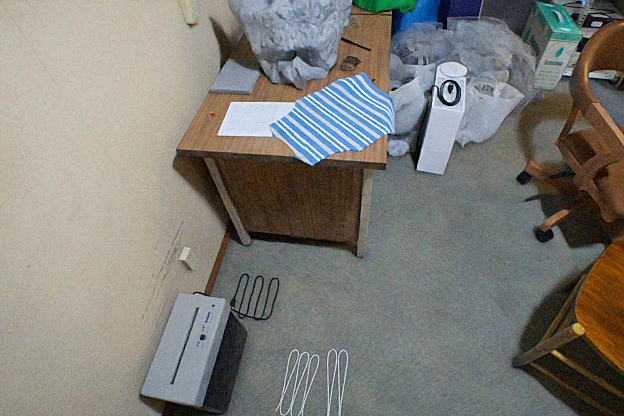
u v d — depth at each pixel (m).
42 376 0.679
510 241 1.590
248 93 1.173
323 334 1.380
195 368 0.990
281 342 1.368
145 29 0.920
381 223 1.688
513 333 1.337
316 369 1.298
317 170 1.156
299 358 1.328
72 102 0.711
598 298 0.962
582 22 2.018
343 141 1.005
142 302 1.025
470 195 1.764
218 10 1.334
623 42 1.304
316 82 1.199
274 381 1.281
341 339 1.364
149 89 0.970
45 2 0.613
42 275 0.673
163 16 0.992
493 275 1.492
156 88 1.002
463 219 1.678
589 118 1.213
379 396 1.232
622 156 1.078
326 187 1.222
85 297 0.795
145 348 1.054
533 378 1.231
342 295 1.476
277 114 1.102
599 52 1.307
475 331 1.352
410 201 1.760
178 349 1.025
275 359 1.329
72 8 0.677
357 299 1.462
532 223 1.642
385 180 1.852
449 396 1.217
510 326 1.354
